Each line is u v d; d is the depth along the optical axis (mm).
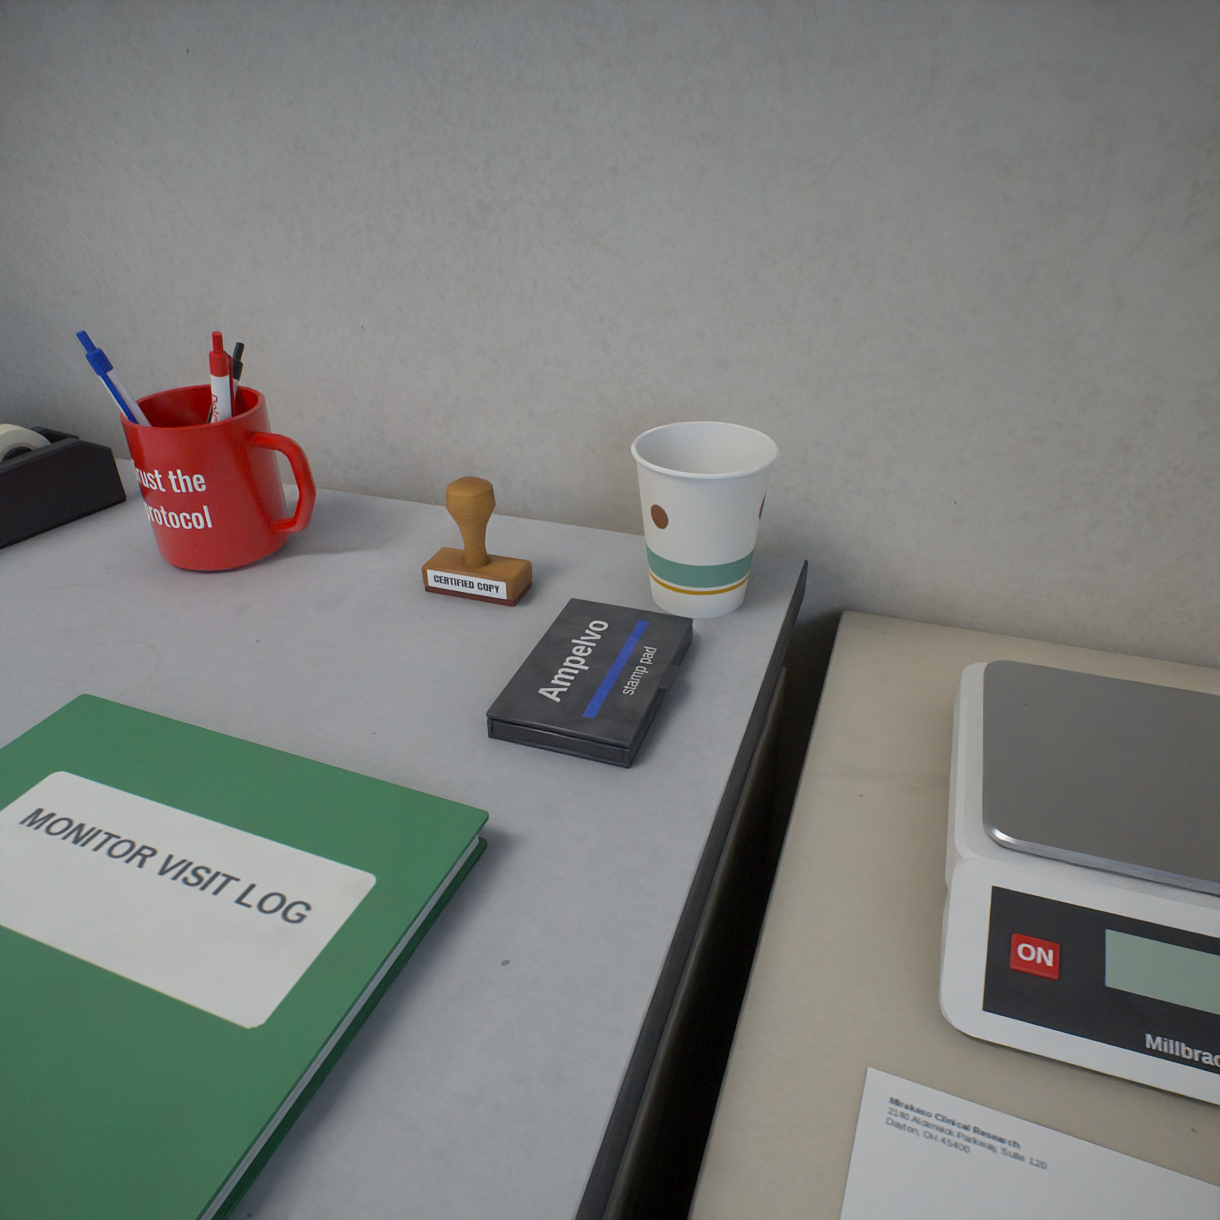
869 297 530
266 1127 267
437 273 610
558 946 339
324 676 484
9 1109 270
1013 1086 339
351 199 605
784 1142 322
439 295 617
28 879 345
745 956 641
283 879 344
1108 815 399
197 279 674
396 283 623
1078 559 564
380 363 658
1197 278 474
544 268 585
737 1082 341
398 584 566
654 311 575
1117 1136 323
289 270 645
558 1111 287
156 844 359
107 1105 271
